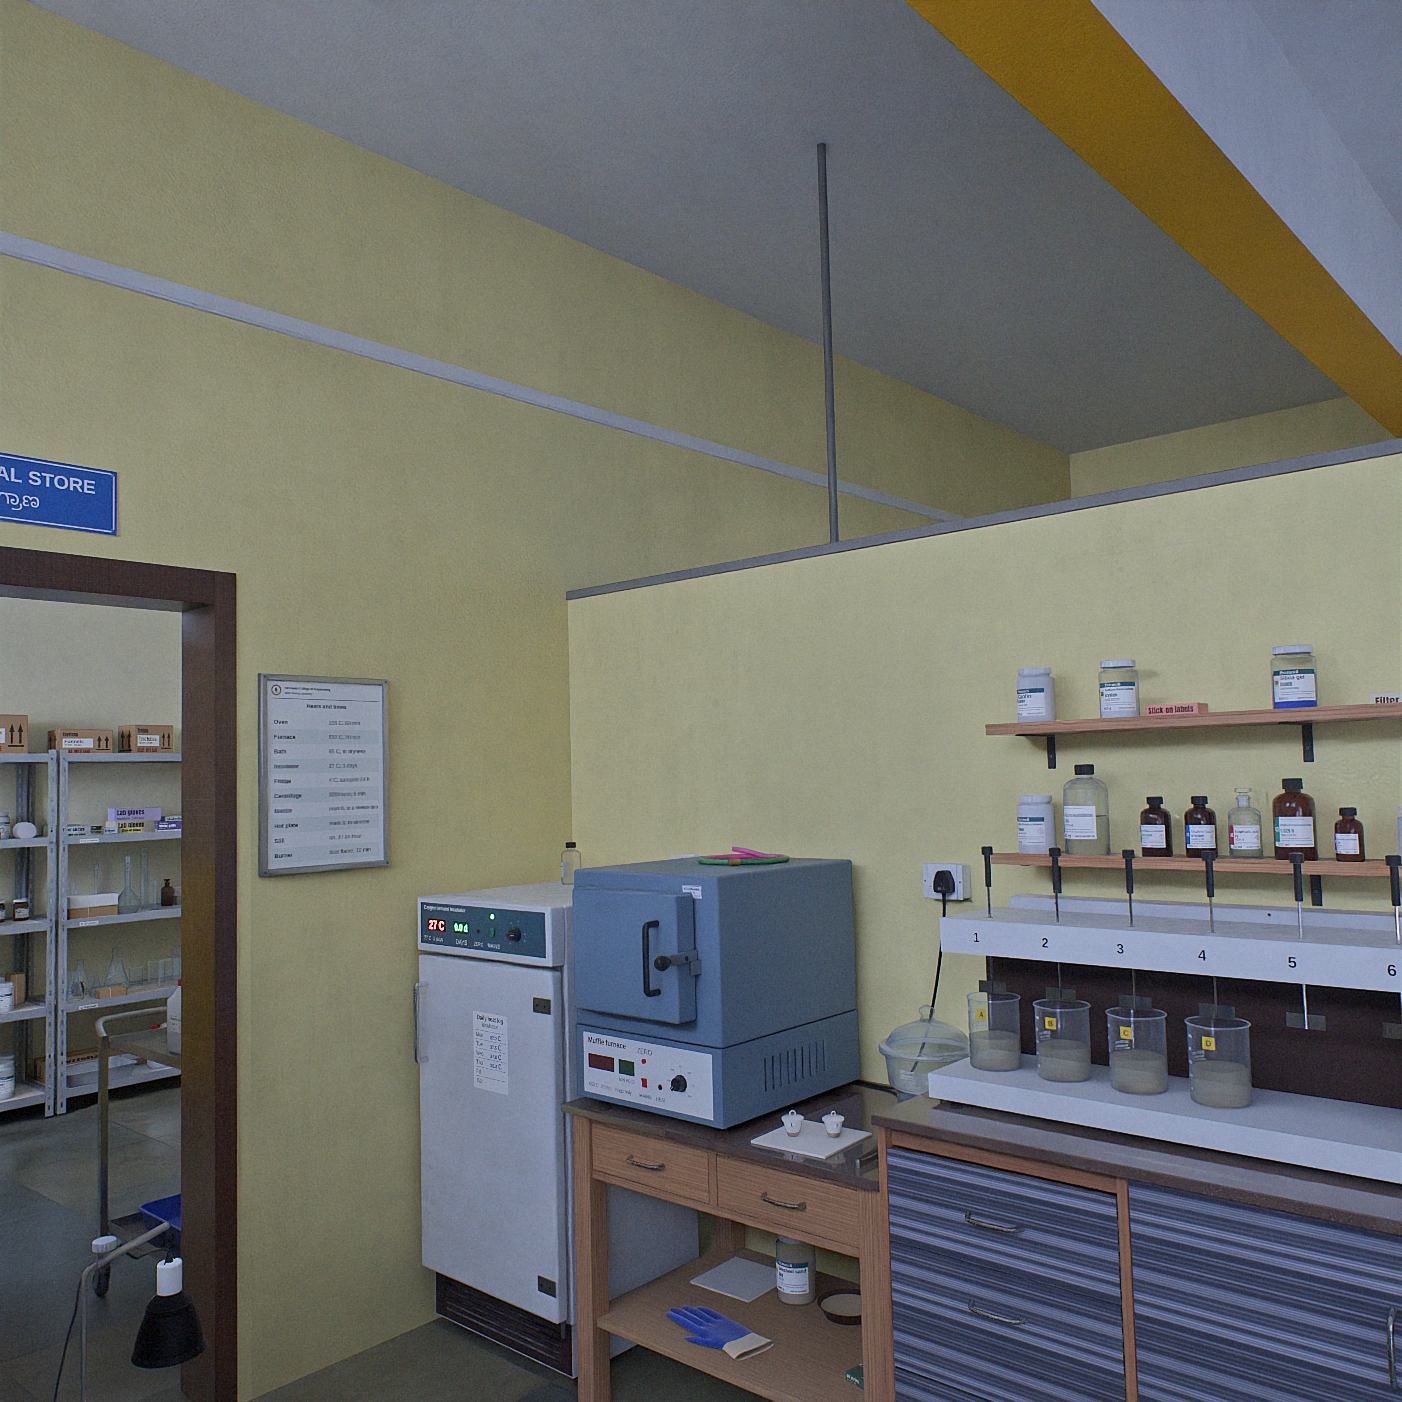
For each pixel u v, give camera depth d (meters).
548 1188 3.063
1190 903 2.596
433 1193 3.391
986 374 5.720
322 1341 3.205
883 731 3.181
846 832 3.251
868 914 3.195
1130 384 5.927
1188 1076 2.331
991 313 4.955
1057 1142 2.143
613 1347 3.163
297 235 3.353
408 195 3.650
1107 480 7.063
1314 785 2.469
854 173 3.766
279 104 3.302
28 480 2.778
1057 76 2.410
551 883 3.801
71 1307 3.621
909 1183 2.310
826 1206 2.512
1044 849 2.721
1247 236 3.167
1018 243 4.300
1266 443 6.470
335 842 3.311
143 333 3.007
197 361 3.110
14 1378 3.190
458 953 3.346
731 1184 2.687
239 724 3.135
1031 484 6.808
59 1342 3.392
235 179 3.222
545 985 3.094
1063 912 2.535
